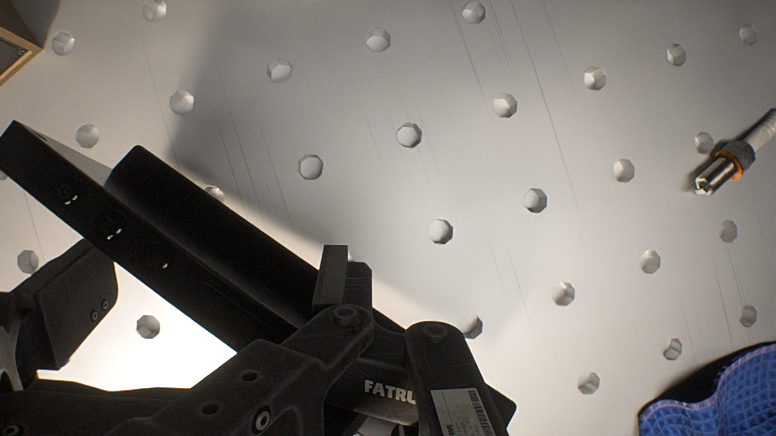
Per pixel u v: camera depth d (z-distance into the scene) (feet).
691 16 0.862
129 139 0.816
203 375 0.827
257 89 0.826
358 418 0.356
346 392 0.350
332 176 0.834
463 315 0.847
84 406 0.260
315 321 0.348
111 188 0.472
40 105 0.807
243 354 0.282
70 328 0.414
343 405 0.355
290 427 0.287
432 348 0.322
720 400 0.821
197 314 0.424
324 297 0.386
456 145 0.843
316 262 0.834
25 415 0.249
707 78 0.865
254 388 0.255
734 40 0.867
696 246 0.867
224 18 0.821
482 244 0.847
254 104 0.826
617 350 0.862
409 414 0.339
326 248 0.471
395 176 0.839
